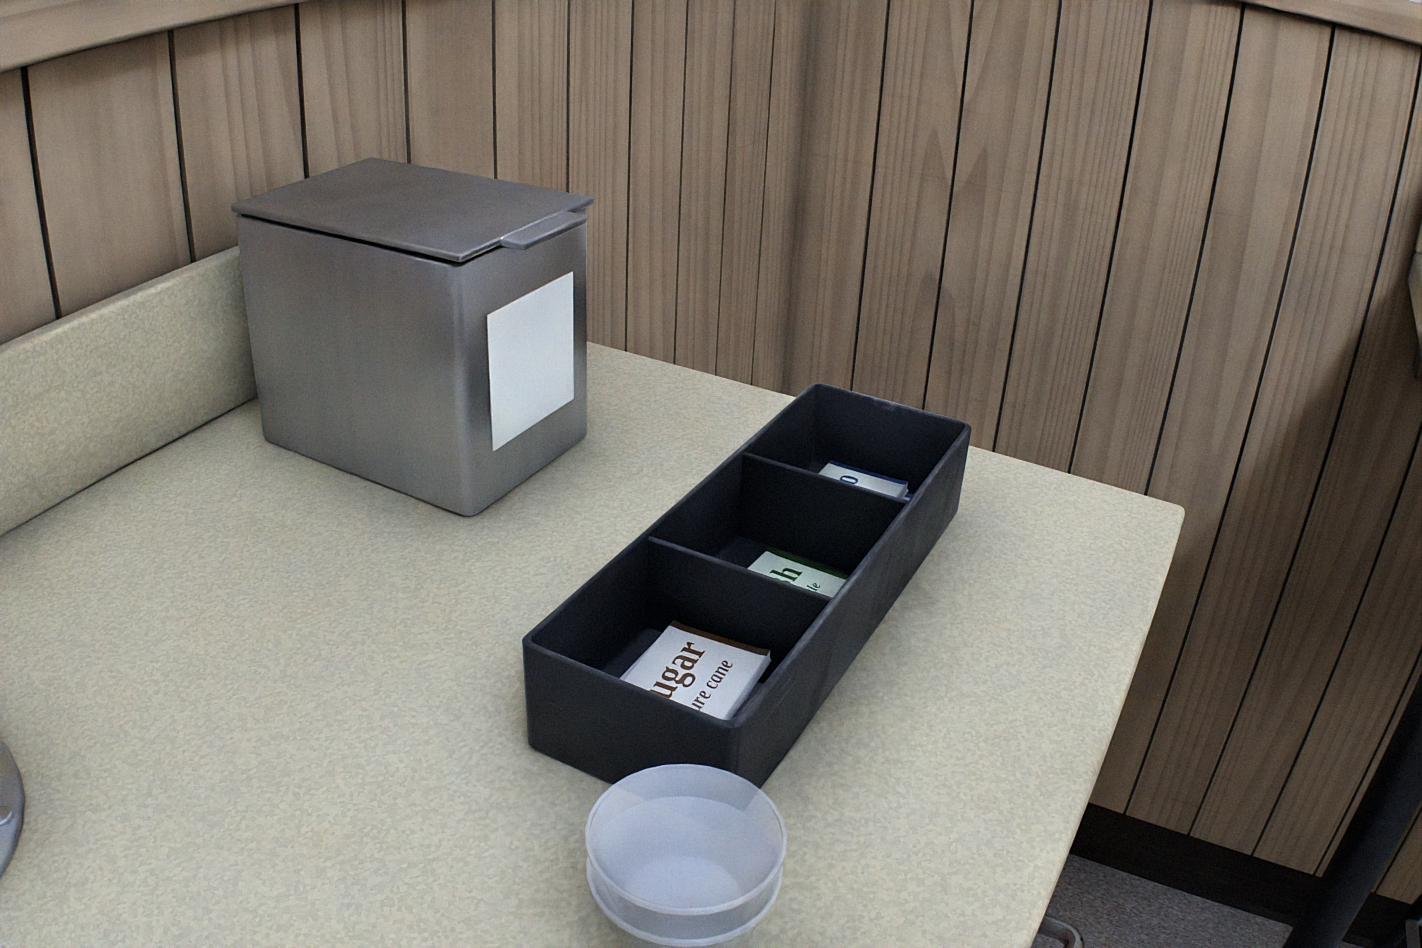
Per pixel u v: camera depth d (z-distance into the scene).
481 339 0.524
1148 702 1.379
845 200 1.307
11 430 0.511
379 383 0.548
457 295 0.503
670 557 0.461
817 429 0.601
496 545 0.540
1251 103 1.044
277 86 0.627
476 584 0.512
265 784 0.396
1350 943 1.362
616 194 0.988
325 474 0.589
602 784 0.409
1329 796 1.300
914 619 0.503
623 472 0.604
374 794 0.397
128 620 0.472
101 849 0.360
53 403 0.530
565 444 0.615
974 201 1.233
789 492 0.523
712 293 1.206
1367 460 1.125
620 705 0.387
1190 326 1.170
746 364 1.334
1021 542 0.560
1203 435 1.211
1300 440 1.156
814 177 1.314
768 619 0.450
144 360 0.577
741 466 0.530
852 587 0.440
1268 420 1.167
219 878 0.356
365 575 0.513
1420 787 0.721
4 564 0.500
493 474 0.562
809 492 0.517
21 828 0.362
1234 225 1.103
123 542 0.524
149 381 0.584
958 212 1.248
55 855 0.354
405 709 0.438
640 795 0.402
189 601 0.488
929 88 1.204
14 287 0.510
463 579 0.515
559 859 0.377
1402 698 1.203
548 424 0.595
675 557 0.460
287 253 0.544
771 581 0.441
